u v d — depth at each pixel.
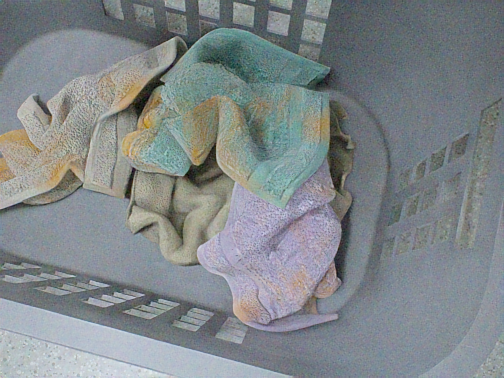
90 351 0.425
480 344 0.427
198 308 0.664
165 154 0.623
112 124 0.689
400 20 0.608
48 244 0.708
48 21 0.743
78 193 0.720
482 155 0.735
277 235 0.613
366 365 0.481
